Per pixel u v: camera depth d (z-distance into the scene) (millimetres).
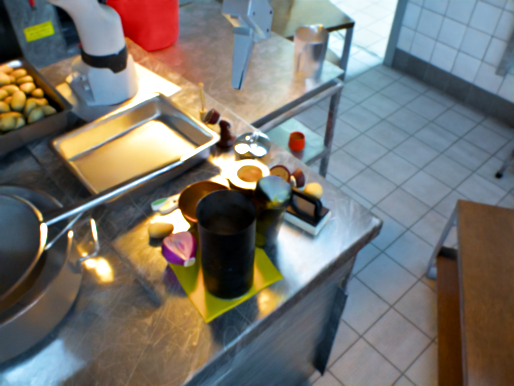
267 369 1182
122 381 793
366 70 3201
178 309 887
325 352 1443
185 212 1006
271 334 1047
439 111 2898
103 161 1158
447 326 1730
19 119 1164
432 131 2764
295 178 1080
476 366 1337
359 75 3157
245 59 761
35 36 2488
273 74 1603
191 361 819
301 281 934
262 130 1412
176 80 1408
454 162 2583
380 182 2467
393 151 2637
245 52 753
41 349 844
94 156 1170
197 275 936
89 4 1101
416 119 2839
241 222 872
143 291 929
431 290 2024
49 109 1206
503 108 2767
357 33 3548
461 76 2868
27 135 1175
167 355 826
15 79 1294
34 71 1312
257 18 740
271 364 1182
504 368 1335
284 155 1188
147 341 843
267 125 1425
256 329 877
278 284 928
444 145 2679
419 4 2850
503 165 2455
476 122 2829
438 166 2559
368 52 3359
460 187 2452
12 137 1149
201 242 806
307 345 1317
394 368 1786
